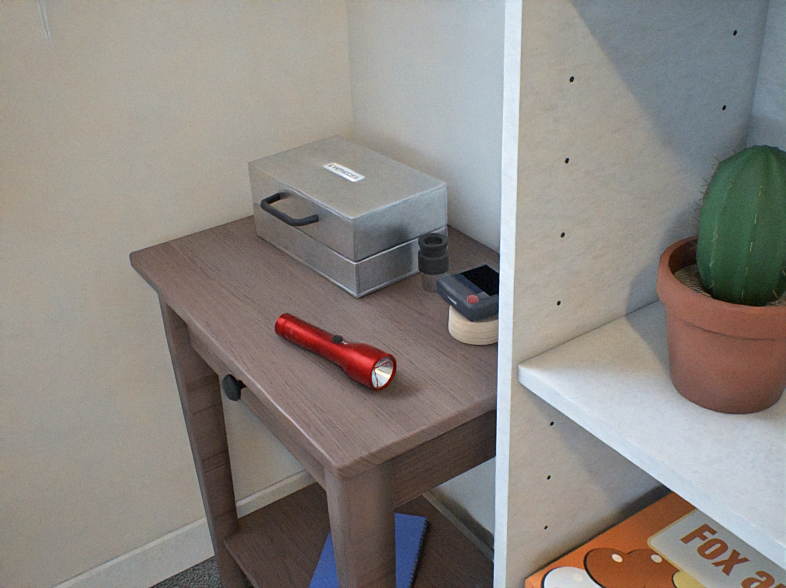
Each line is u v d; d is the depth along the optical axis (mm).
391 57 1345
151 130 1311
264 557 1489
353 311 1140
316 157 1276
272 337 1098
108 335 1404
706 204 675
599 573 897
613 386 758
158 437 1532
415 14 1263
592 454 915
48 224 1283
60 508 1481
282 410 977
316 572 1442
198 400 1380
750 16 780
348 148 1300
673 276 697
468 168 1274
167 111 1313
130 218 1347
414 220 1174
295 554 1492
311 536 1524
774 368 690
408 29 1288
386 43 1344
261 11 1332
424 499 1586
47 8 1170
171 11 1259
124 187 1323
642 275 842
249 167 1274
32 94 1202
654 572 895
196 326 1135
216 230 1349
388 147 1430
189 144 1352
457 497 1607
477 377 1011
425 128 1330
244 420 1620
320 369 1037
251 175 1277
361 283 1158
